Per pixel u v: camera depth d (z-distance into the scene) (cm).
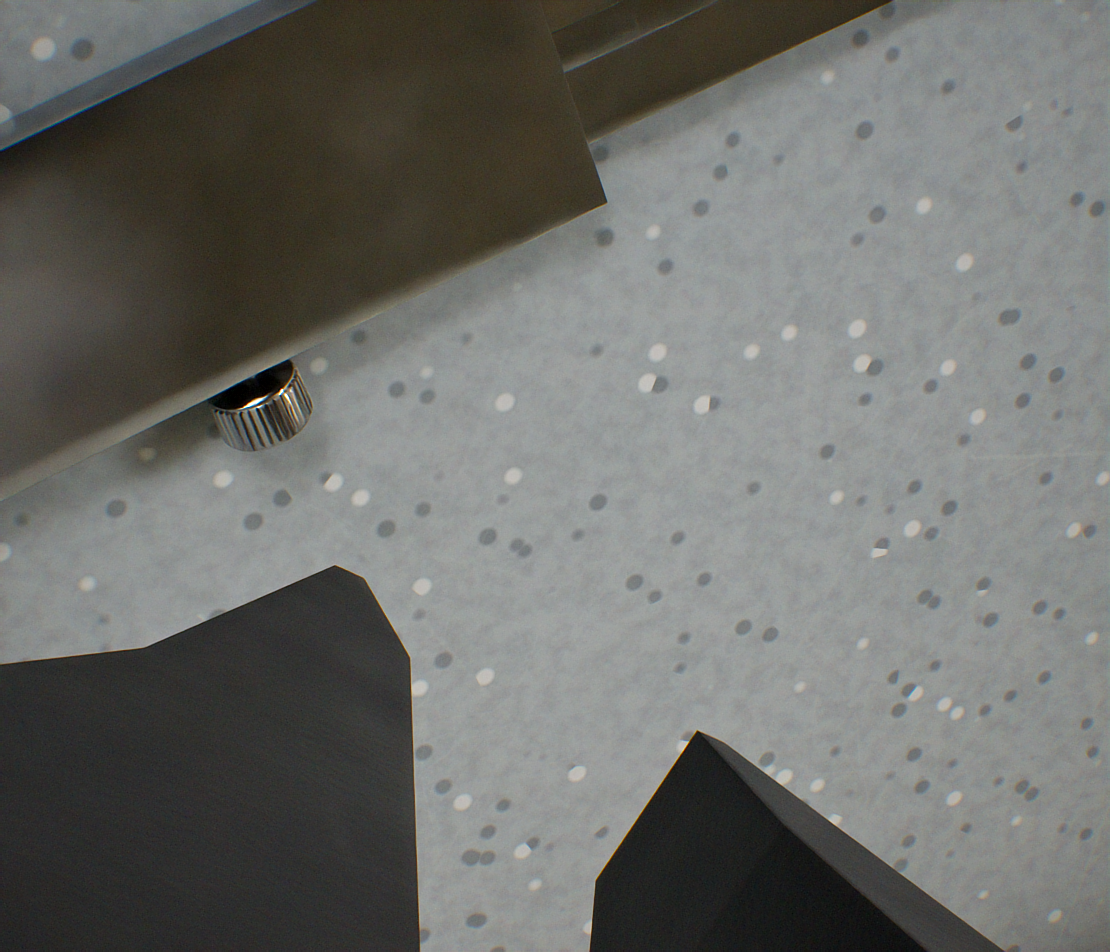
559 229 22.7
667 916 12.7
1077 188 24.6
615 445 24.0
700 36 21.9
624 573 24.7
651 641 25.2
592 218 22.8
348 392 22.7
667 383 23.9
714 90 22.6
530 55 21.3
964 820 28.0
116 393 21.2
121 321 20.9
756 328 24.0
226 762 8.1
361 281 21.6
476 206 21.7
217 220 20.9
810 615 25.8
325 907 7.1
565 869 26.2
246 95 20.5
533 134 21.6
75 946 5.8
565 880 26.3
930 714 27.1
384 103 21.0
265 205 21.0
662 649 25.3
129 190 20.5
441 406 23.1
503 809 25.5
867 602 26.0
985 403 25.4
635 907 13.1
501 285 22.8
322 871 7.4
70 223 20.4
